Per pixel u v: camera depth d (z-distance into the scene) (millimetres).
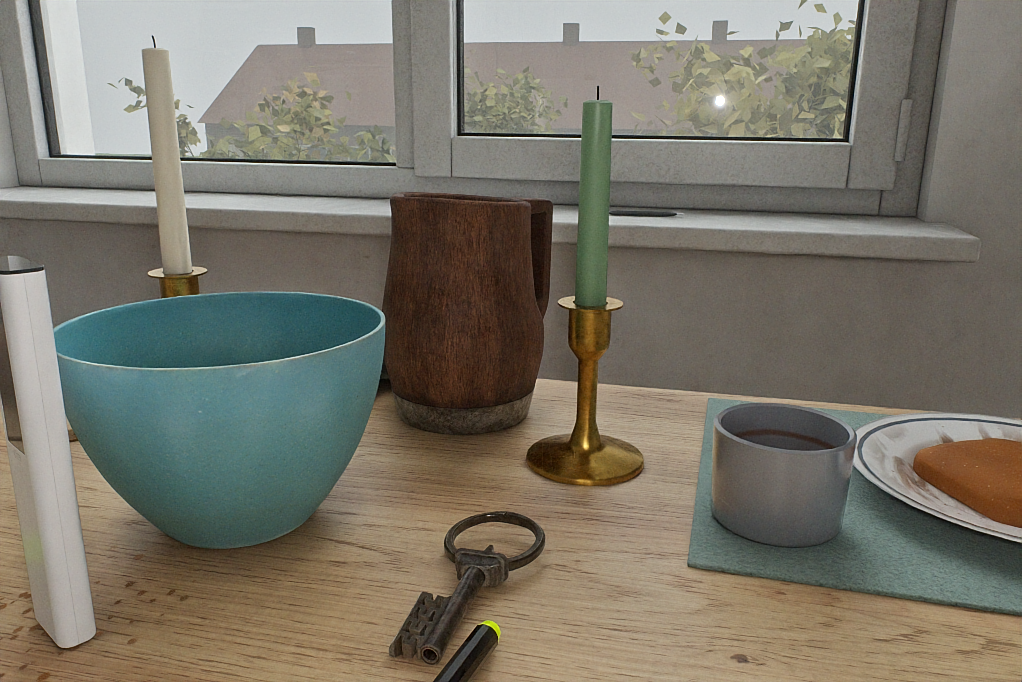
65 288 1461
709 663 371
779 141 1171
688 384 1242
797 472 445
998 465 512
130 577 435
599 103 510
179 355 540
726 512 476
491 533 483
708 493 530
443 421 623
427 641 368
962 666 371
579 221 536
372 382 460
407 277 601
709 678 361
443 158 1262
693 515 502
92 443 414
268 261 1353
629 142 1192
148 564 447
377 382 473
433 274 592
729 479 470
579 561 454
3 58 1420
